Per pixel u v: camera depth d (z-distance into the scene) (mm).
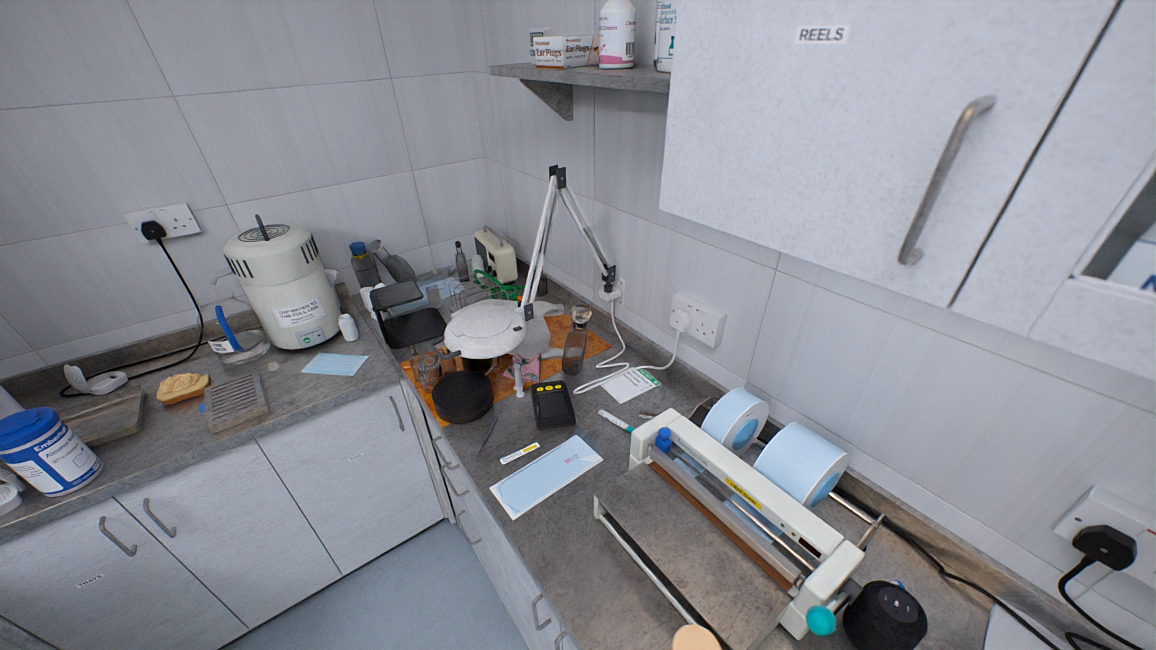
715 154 561
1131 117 298
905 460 828
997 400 679
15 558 1017
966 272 400
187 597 1311
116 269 1317
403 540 1740
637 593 793
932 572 806
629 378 1273
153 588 1238
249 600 1445
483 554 1509
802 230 505
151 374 1371
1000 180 358
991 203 368
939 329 707
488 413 1178
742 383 1091
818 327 874
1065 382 610
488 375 1305
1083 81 308
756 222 548
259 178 1413
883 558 830
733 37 491
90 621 1180
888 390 807
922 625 642
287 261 1288
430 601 1651
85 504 1026
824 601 639
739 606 694
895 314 752
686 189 618
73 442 1007
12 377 1284
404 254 1799
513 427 1134
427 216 1782
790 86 461
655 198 1106
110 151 1201
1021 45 325
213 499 1220
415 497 1670
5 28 1023
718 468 832
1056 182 335
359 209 1624
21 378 1294
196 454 1116
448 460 1388
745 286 980
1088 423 606
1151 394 551
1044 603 712
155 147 1247
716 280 1041
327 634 1574
